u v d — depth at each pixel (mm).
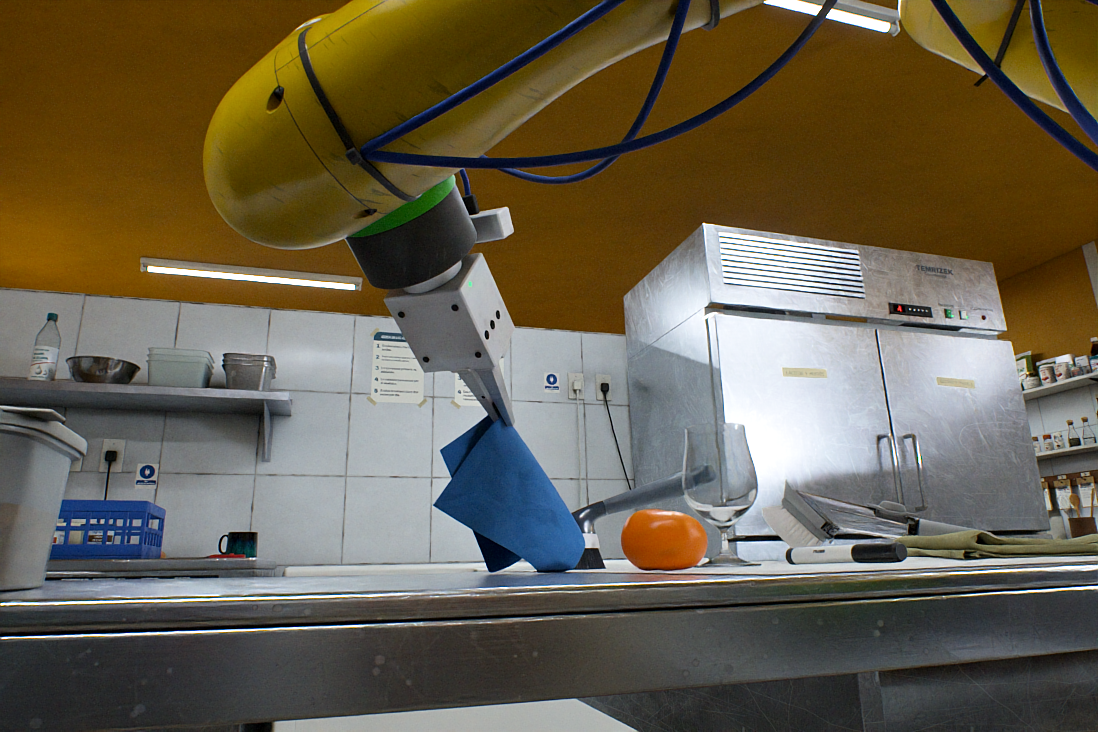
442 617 278
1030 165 3221
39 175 3107
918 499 2469
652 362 2883
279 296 4580
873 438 2484
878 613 335
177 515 2483
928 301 2762
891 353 2617
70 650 238
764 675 309
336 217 383
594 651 290
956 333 2828
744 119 2848
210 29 2296
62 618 240
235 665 251
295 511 2602
